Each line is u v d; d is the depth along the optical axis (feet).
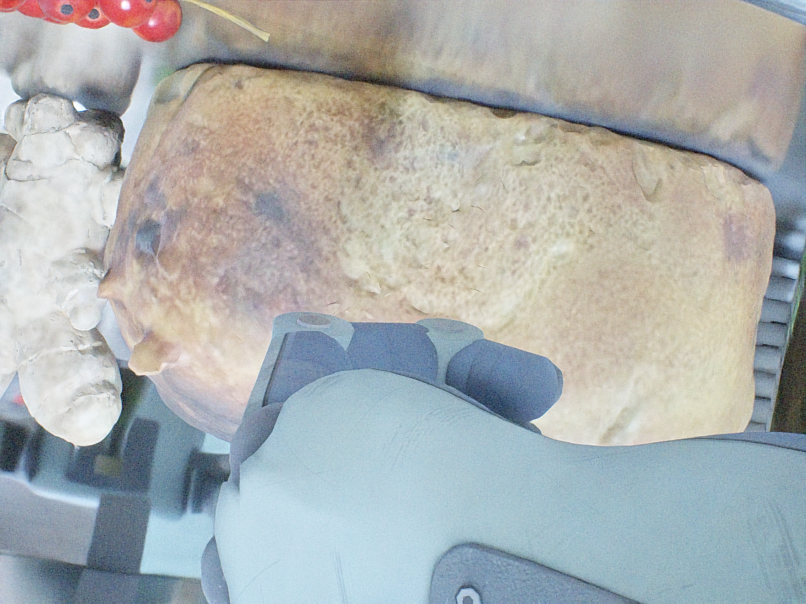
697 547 0.365
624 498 0.386
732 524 0.365
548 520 0.393
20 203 1.263
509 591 0.387
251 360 0.871
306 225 0.876
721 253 0.899
